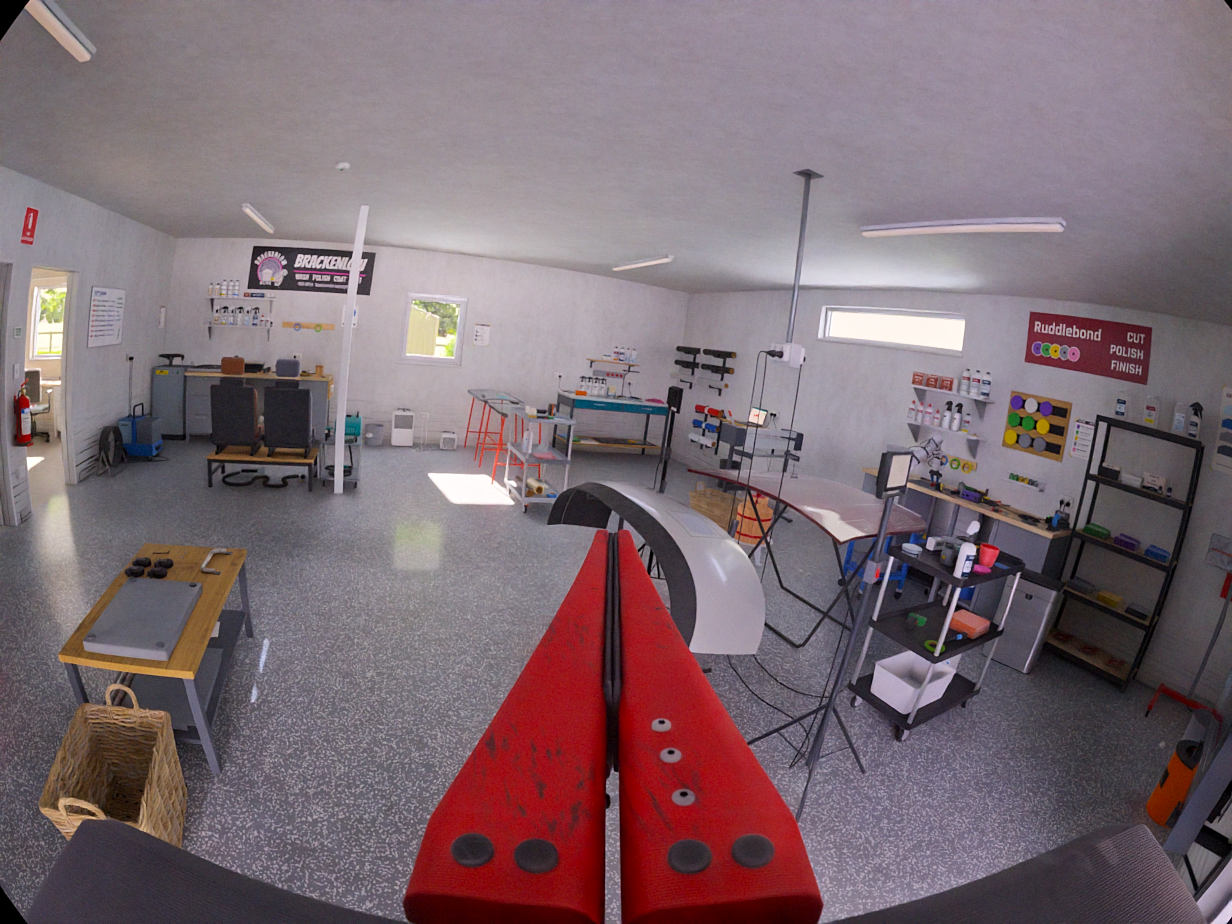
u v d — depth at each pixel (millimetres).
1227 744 621
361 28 1405
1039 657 3149
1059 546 3343
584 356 8375
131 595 1531
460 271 7298
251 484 4628
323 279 6510
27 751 945
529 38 1569
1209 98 617
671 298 8746
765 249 4681
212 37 1203
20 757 893
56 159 1768
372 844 1389
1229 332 2094
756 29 1354
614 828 1693
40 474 3386
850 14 1141
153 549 2003
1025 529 3369
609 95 2037
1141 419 2882
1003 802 1757
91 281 3345
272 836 1265
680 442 9000
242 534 3509
